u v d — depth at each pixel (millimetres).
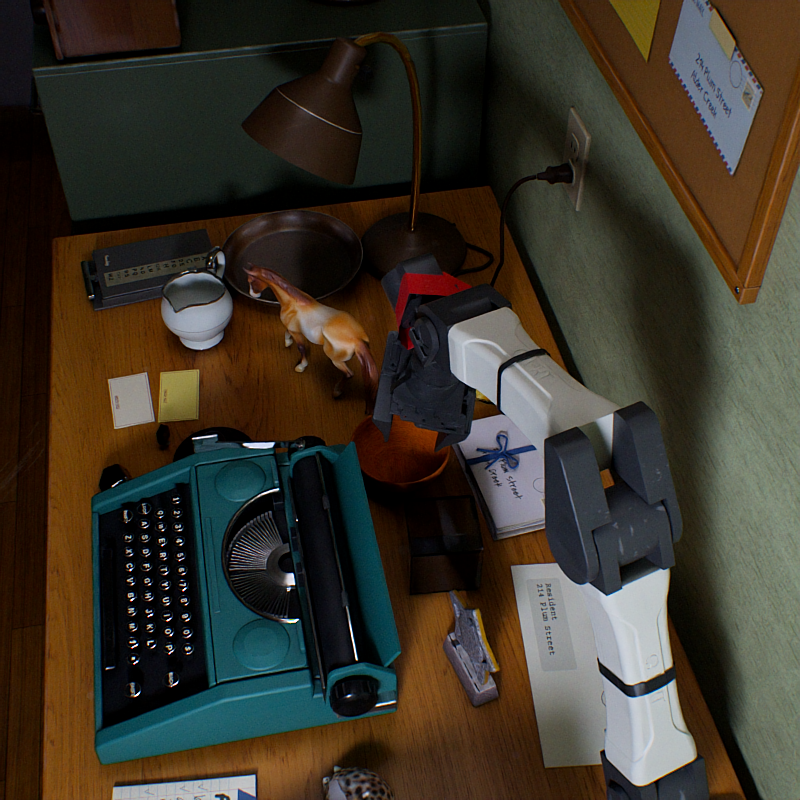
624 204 1278
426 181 1841
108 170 1708
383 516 1337
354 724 1156
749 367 1022
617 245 1319
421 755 1134
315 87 1340
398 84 1698
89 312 1578
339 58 1339
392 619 1068
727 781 1115
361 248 1626
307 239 1678
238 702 1072
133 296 1581
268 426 1434
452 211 1734
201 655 1133
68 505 1348
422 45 1658
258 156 1743
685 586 1258
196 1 1696
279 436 1422
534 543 1311
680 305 1159
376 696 1048
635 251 1264
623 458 888
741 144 949
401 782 1114
